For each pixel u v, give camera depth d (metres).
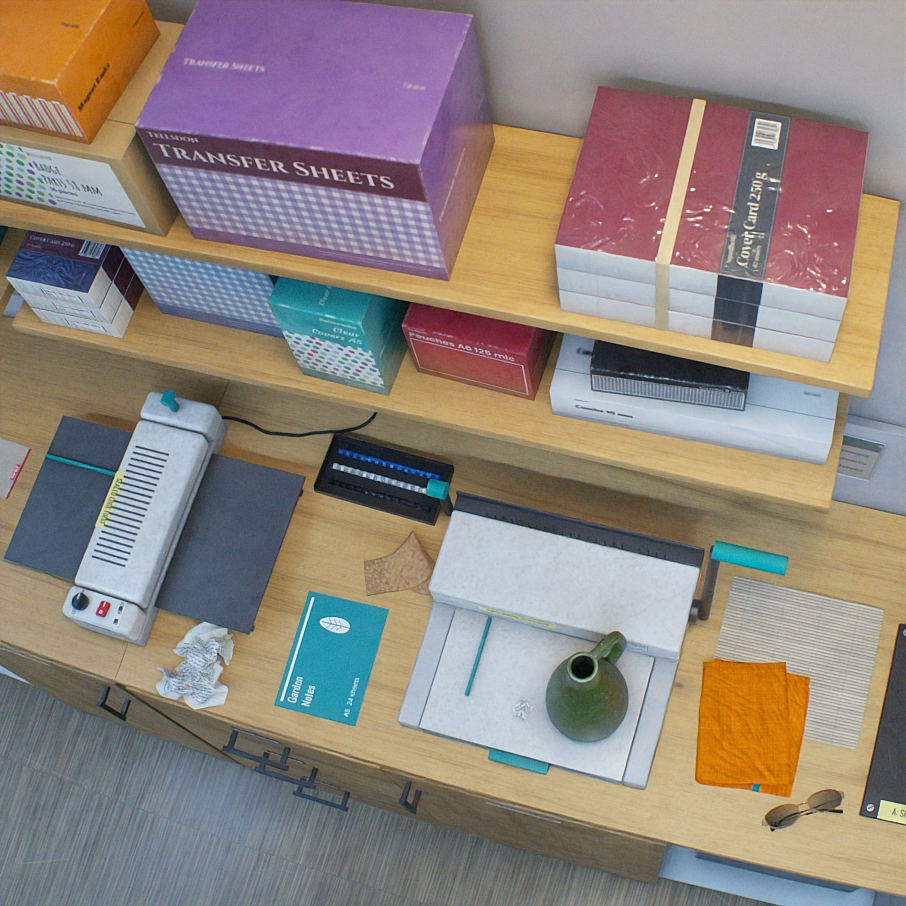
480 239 1.439
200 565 2.212
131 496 2.225
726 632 2.074
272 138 1.262
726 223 1.248
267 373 1.799
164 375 2.435
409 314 1.655
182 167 1.350
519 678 2.053
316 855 2.892
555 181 1.458
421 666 2.084
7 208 1.562
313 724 2.109
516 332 1.622
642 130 1.309
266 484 2.260
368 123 1.253
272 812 2.949
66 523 2.280
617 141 1.307
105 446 2.336
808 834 1.919
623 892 2.762
